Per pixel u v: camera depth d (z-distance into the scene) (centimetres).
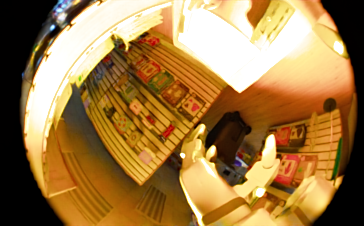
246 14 14.6
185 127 136.2
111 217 48.8
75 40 9.1
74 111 146.4
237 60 29.7
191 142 13.6
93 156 129.2
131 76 149.1
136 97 141.9
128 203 104.1
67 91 21.1
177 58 166.9
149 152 113.4
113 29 18.2
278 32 8.7
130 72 150.9
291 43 11.2
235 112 200.6
